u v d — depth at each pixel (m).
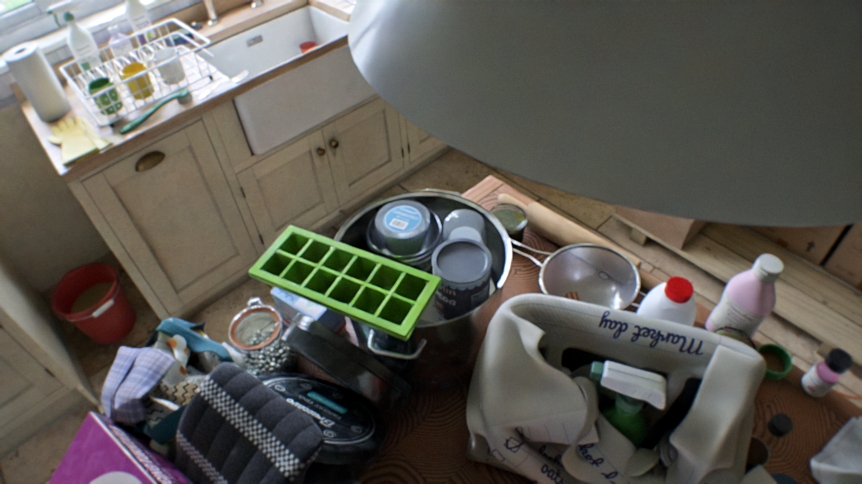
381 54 0.208
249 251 2.135
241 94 1.701
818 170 0.144
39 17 1.750
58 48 1.754
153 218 1.761
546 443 0.721
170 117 1.574
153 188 1.704
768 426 0.668
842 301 1.929
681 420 0.767
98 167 1.529
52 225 2.075
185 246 1.914
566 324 0.682
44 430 1.879
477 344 0.856
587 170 0.158
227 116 1.747
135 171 1.620
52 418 1.880
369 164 2.364
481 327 0.824
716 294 2.109
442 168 2.747
